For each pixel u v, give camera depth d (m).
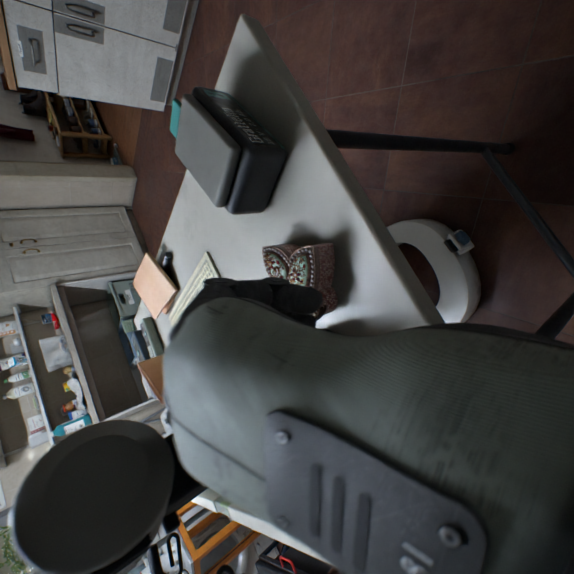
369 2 0.919
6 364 2.344
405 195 0.970
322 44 1.071
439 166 0.876
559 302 0.743
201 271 0.450
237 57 0.289
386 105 0.951
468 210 0.846
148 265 0.552
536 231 0.746
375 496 0.050
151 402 2.471
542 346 0.052
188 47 1.709
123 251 2.888
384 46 0.916
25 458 2.265
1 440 2.243
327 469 0.056
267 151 0.249
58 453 0.124
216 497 0.528
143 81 1.722
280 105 0.262
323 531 0.061
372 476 0.051
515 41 0.697
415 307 0.210
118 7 1.381
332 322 0.274
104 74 1.603
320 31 1.065
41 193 2.549
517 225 0.771
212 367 0.072
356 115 1.035
